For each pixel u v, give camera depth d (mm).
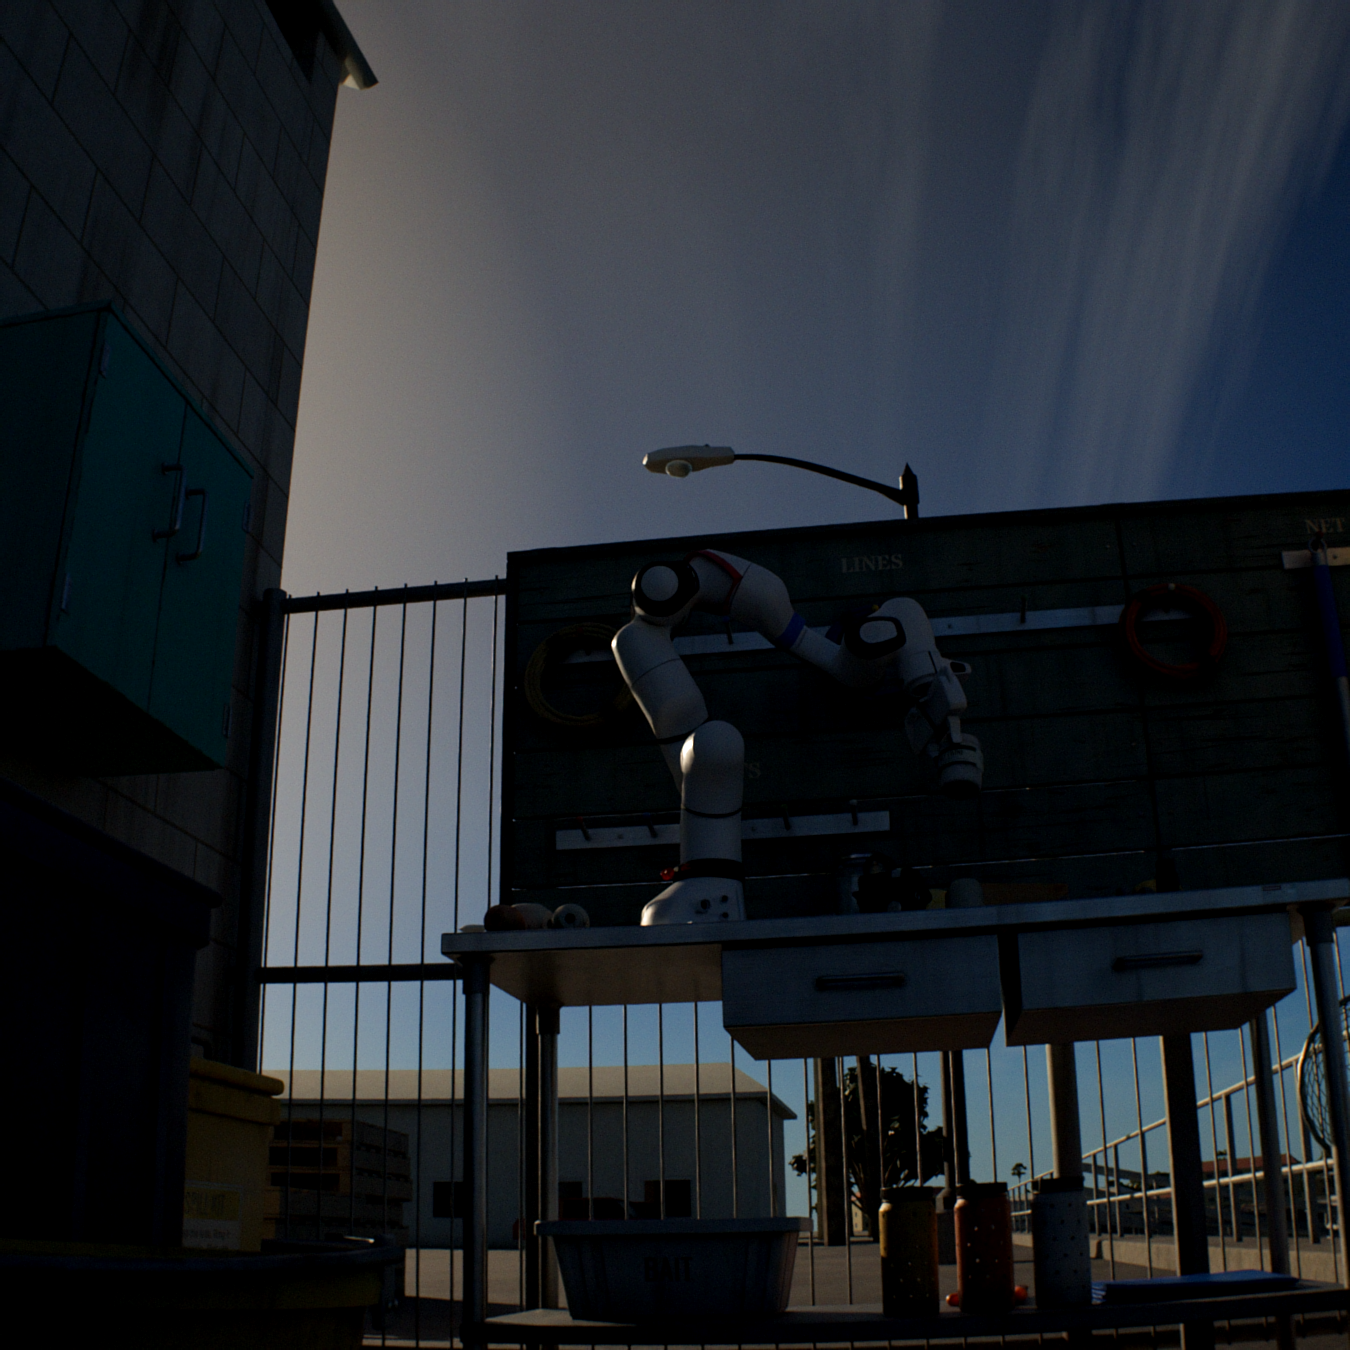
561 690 3333
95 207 2930
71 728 2496
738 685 3271
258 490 3735
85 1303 722
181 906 1765
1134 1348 2766
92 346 2345
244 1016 3287
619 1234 2434
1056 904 2372
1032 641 3196
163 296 3238
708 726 2692
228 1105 2231
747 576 2824
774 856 3127
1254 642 3113
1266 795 2997
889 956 2415
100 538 2312
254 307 3756
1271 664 3090
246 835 3441
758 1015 2416
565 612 3397
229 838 3429
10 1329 718
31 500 2253
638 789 3224
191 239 3390
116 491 2372
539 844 3217
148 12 3173
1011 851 3049
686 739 2813
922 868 3066
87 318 2366
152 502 2499
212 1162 2175
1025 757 3111
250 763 3508
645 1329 2268
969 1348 2816
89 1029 1531
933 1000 2379
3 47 2573
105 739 2552
